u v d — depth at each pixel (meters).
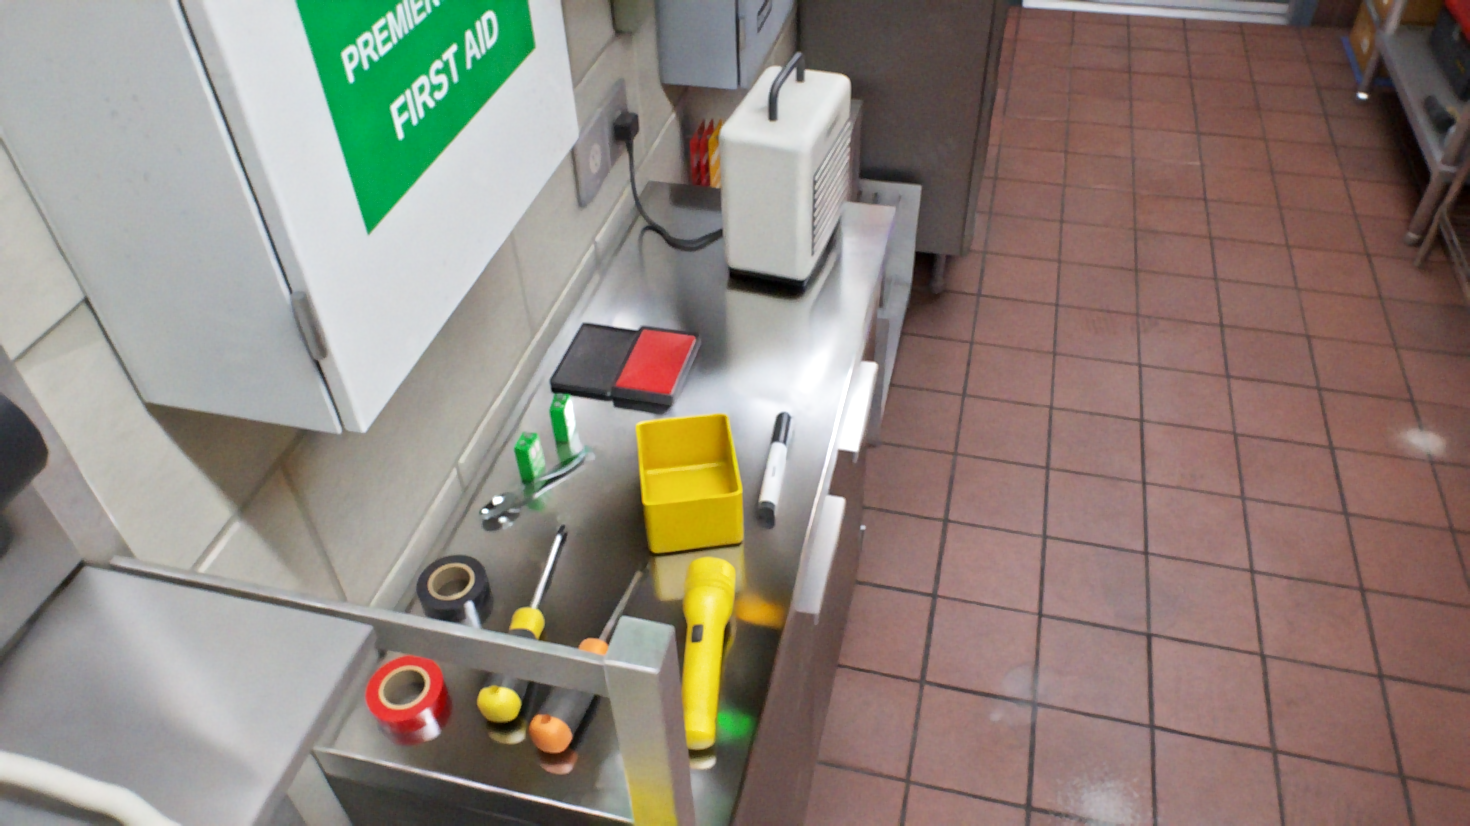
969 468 2.341
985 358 2.612
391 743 0.865
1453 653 1.962
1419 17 3.445
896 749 1.854
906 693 1.934
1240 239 2.951
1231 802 1.766
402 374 0.633
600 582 0.979
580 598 0.966
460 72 0.647
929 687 1.942
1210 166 3.245
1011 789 1.794
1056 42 3.907
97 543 0.574
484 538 1.022
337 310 0.559
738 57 1.540
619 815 0.814
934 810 1.770
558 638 0.935
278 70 0.485
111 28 0.456
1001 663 1.974
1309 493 2.260
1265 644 1.989
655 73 1.473
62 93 0.488
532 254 1.160
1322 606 2.047
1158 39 3.896
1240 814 1.750
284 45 0.487
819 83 1.262
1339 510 2.223
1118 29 3.968
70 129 0.501
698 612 0.907
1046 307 2.754
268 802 0.467
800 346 1.220
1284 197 3.100
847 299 1.282
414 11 0.587
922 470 2.341
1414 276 2.805
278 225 0.511
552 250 1.212
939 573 2.136
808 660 1.314
